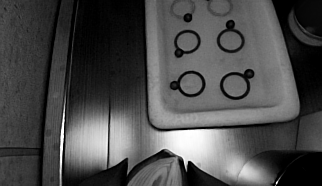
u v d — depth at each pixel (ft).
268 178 0.480
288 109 0.624
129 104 0.861
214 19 0.898
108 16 0.952
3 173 0.582
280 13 0.876
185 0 0.948
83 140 0.621
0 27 0.610
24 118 0.692
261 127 0.760
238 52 0.840
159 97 0.699
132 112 0.849
